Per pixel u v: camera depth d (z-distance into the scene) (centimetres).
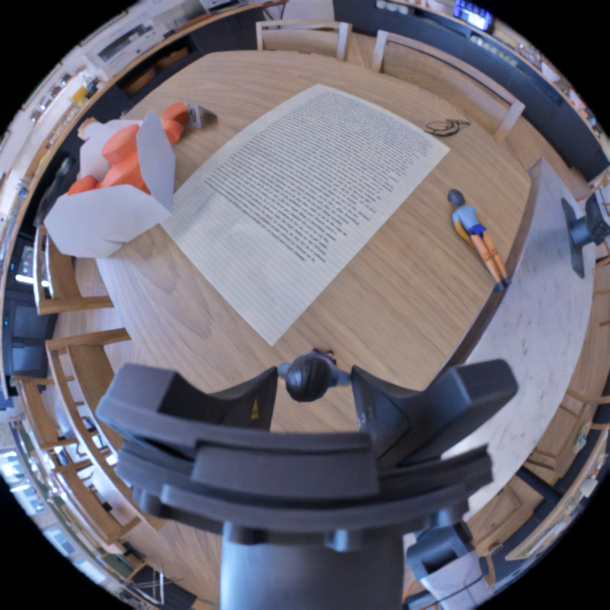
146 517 18.5
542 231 23.0
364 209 26.4
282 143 29.1
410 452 5.6
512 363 22.6
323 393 11.3
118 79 46.7
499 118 26.6
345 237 26.4
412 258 25.2
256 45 94.4
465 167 25.2
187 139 32.4
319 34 33.6
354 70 30.1
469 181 24.9
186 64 77.4
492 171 24.4
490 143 24.8
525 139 90.8
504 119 25.3
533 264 23.1
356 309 25.5
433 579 5.9
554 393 19.8
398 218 25.9
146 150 19.3
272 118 30.1
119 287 30.6
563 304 21.2
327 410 24.8
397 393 7.9
